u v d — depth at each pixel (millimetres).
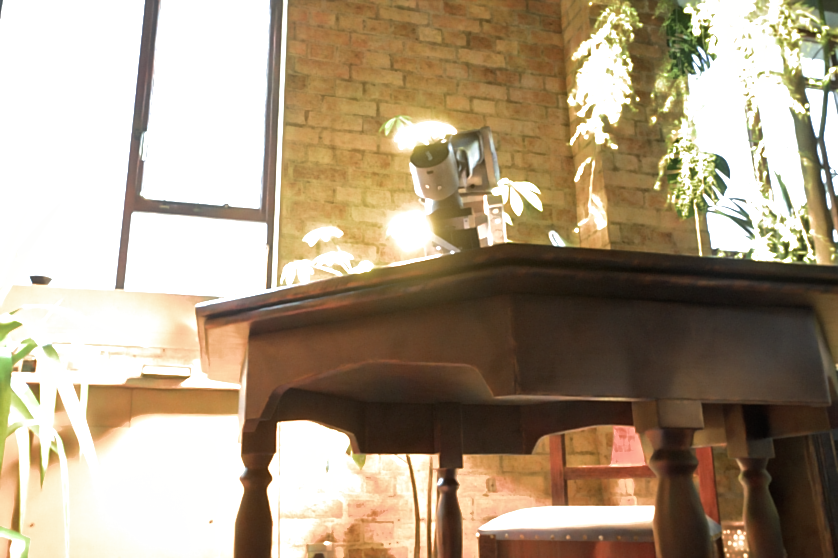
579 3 3177
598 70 1961
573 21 3219
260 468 1053
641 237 2842
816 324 849
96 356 2380
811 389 808
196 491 2187
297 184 2784
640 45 3119
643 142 2977
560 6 3358
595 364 760
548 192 3059
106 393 2207
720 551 1646
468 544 2568
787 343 818
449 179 1100
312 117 2883
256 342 931
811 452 2534
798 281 781
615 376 761
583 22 3127
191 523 2160
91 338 2434
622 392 757
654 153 2972
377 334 836
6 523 2049
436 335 796
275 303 854
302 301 837
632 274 737
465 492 2615
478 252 718
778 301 811
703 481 1723
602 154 2909
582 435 2792
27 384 2152
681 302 803
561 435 1929
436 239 1040
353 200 2825
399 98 3005
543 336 756
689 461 754
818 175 2275
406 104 3010
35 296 2427
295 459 2497
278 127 2971
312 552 2382
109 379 2187
